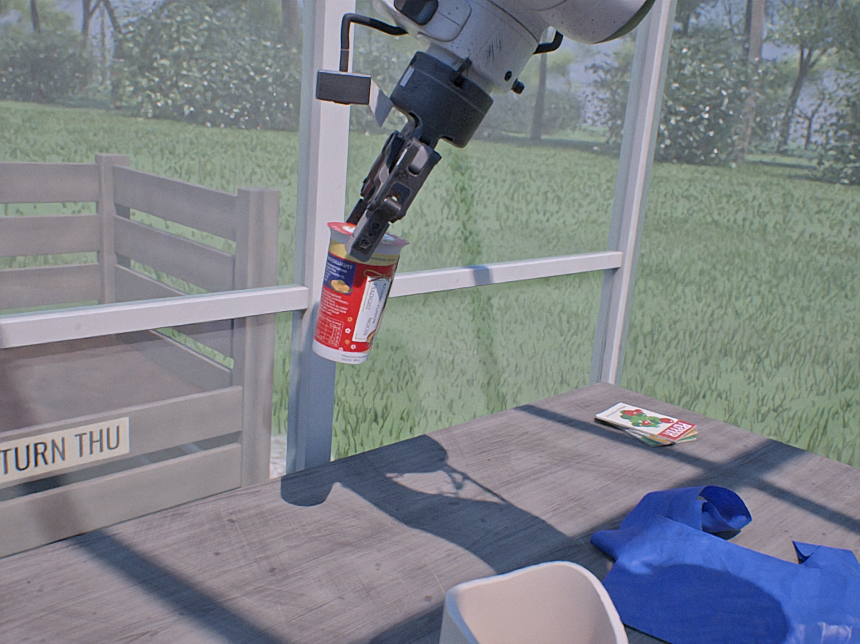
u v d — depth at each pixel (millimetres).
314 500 882
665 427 1145
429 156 628
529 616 487
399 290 1036
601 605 456
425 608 710
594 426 1160
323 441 996
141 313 804
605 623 453
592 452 1069
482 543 823
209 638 649
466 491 931
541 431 1126
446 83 646
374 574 754
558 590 477
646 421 1162
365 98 655
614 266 1364
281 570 749
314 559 770
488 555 802
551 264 1243
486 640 487
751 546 863
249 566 751
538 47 692
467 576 763
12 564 726
